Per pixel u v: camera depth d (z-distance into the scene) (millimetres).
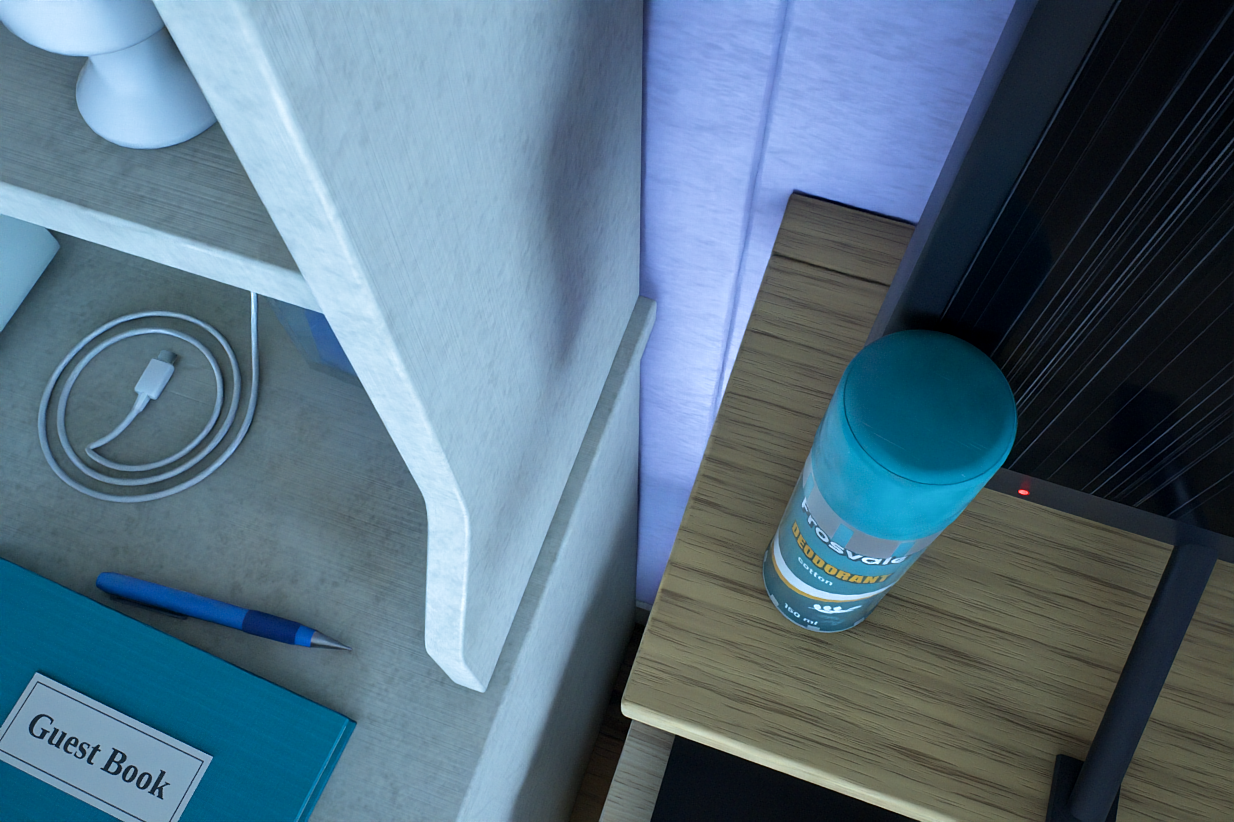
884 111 430
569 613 726
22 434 579
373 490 563
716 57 435
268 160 197
